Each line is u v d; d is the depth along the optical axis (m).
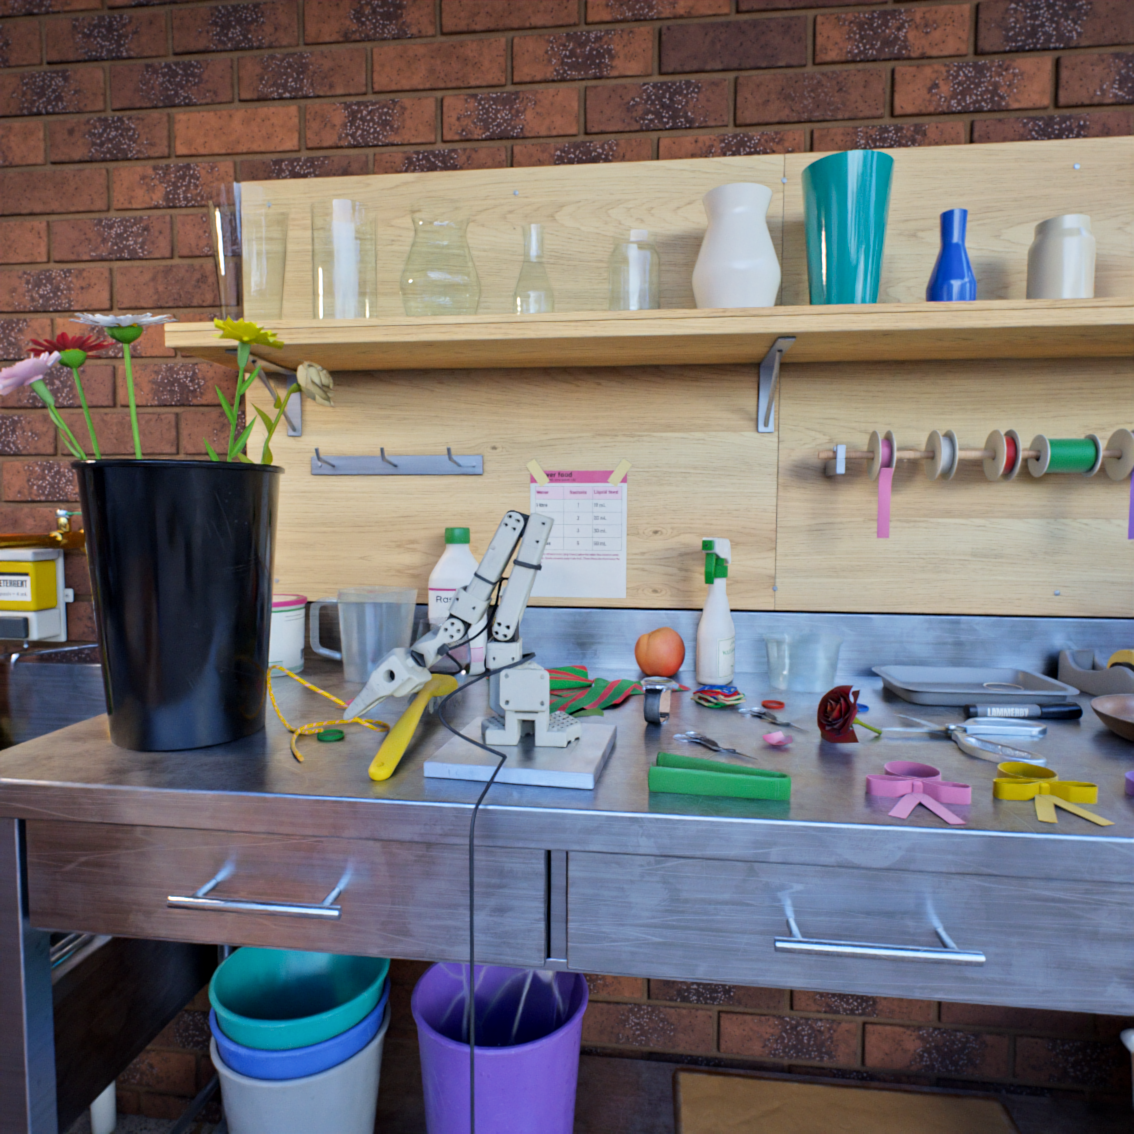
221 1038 0.949
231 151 1.317
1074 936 0.659
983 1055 1.258
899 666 1.182
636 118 1.231
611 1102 1.193
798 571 1.224
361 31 1.277
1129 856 0.621
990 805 0.688
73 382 1.380
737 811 0.672
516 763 0.749
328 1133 0.964
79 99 1.344
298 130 1.302
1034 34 1.152
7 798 0.744
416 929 0.733
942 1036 1.264
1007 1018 1.251
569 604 1.273
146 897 0.766
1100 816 0.664
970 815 0.665
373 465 1.292
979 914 0.668
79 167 1.360
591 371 1.244
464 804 0.689
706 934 0.698
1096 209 1.137
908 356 1.148
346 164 1.295
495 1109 0.874
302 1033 0.933
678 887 0.699
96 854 0.770
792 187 1.188
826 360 1.181
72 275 1.367
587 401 1.247
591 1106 1.185
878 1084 1.232
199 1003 1.430
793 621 1.237
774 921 0.690
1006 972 0.668
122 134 1.338
